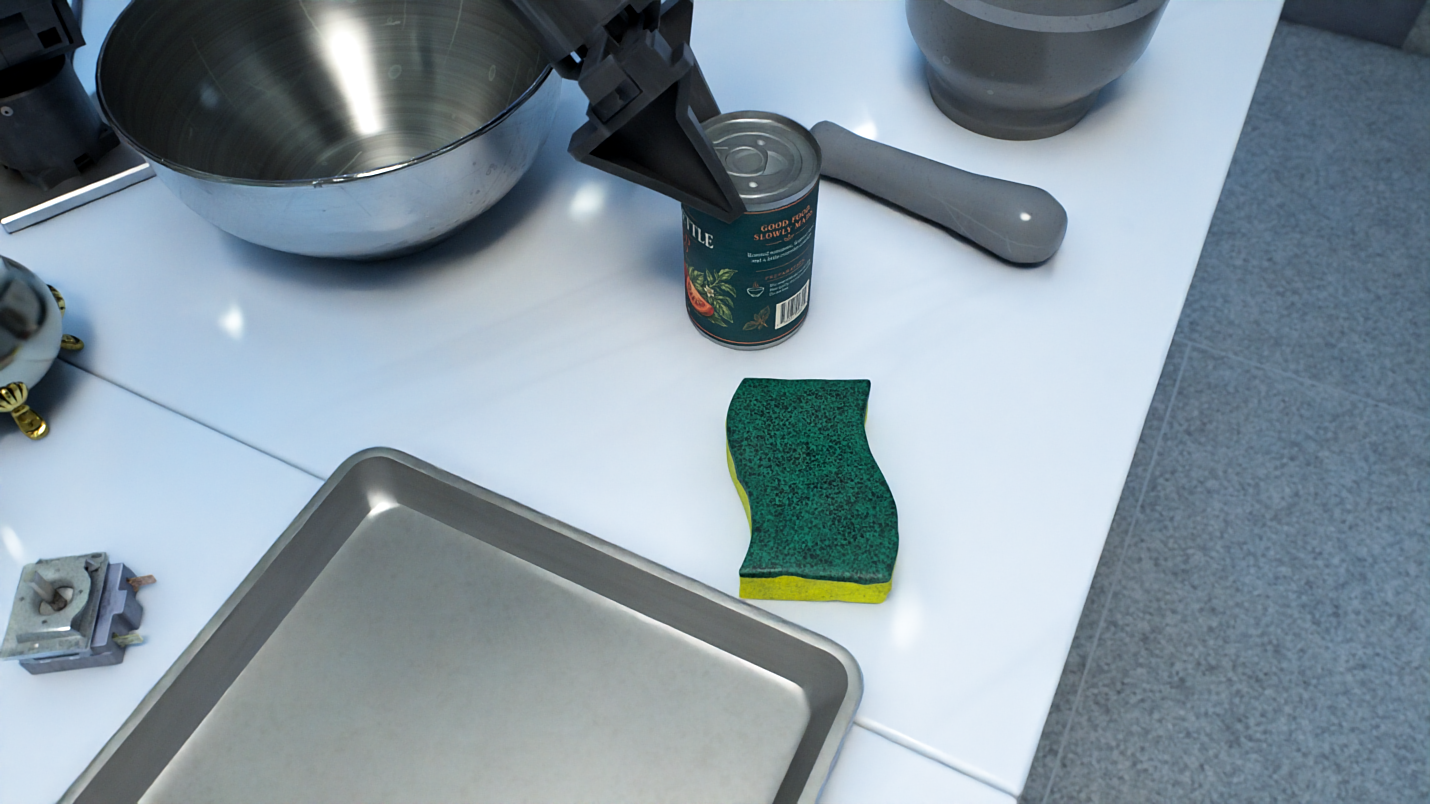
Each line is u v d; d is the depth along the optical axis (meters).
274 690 0.469
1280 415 1.603
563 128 0.689
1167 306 0.591
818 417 0.519
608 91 0.418
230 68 0.646
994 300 0.596
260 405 0.562
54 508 0.527
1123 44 0.603
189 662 0.455
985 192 0.594
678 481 0.530
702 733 0.454
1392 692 1.350
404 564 0.504
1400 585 1.436
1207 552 1.470
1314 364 1.658
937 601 0.489
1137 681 1.364
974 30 0.602
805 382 0.532
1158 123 0.682
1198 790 1.283
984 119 0.665
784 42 0.738
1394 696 1.346
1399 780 1.286
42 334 0.530
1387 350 1.672
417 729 0.457
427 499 0.516
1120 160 0.662
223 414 0.559
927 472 0.530
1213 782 1.288
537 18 0.464
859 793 0.439
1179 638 1.397
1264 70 2.085
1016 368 0.568
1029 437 0.541
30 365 0.526
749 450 0.508
